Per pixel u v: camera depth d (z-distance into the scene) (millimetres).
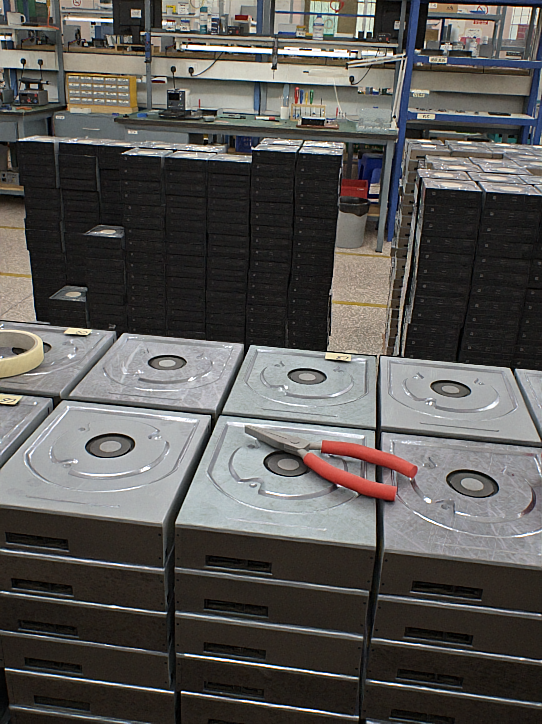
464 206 1876
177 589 542
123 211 2736
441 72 4923
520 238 1890
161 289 2635
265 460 604
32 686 602
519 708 542
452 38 7382
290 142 2630
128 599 547
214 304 2629
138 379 735
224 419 661
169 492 550
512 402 726
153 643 563
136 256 2596
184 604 547
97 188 2703
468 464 607
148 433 631
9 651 589
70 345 808
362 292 3926
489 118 4620
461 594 511
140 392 704
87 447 611
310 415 676
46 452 599
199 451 628
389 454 593
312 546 510
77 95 5250
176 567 535
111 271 2633
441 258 1939
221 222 2510
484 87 4923
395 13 5028
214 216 2504
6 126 4702
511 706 543
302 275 2545
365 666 569
